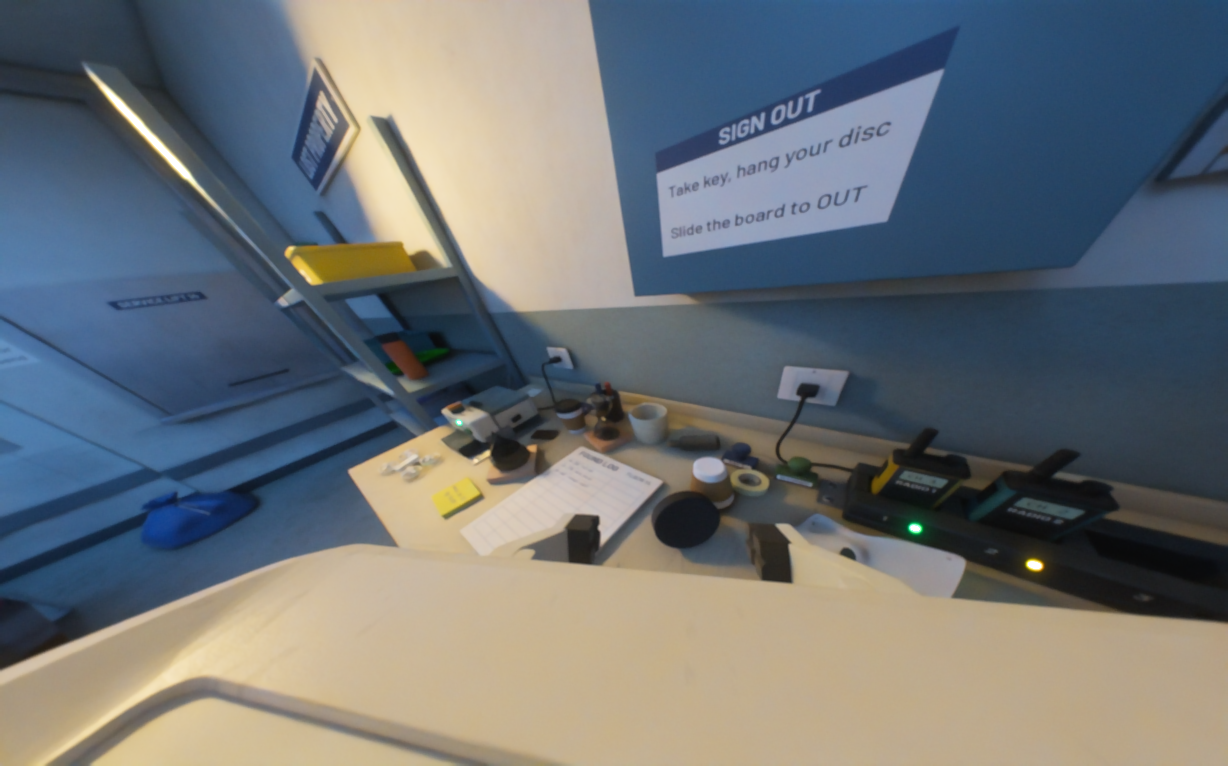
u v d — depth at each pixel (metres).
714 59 0.243
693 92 0.263
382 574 0.065
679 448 0.577
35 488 1.410
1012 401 0.346
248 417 1.739
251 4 0.633
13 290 1.159
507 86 0.440
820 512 0.400
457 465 0.646
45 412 1.277
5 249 1.127
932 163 0.215
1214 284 0.231
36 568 1.468
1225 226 0.214
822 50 0.210
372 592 0.059
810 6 0.201
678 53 0.252
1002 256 0.224
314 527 1.430
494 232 0.667
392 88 0.565
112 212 1.262
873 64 0.202
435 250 0.863
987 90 0.185
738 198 0.294
